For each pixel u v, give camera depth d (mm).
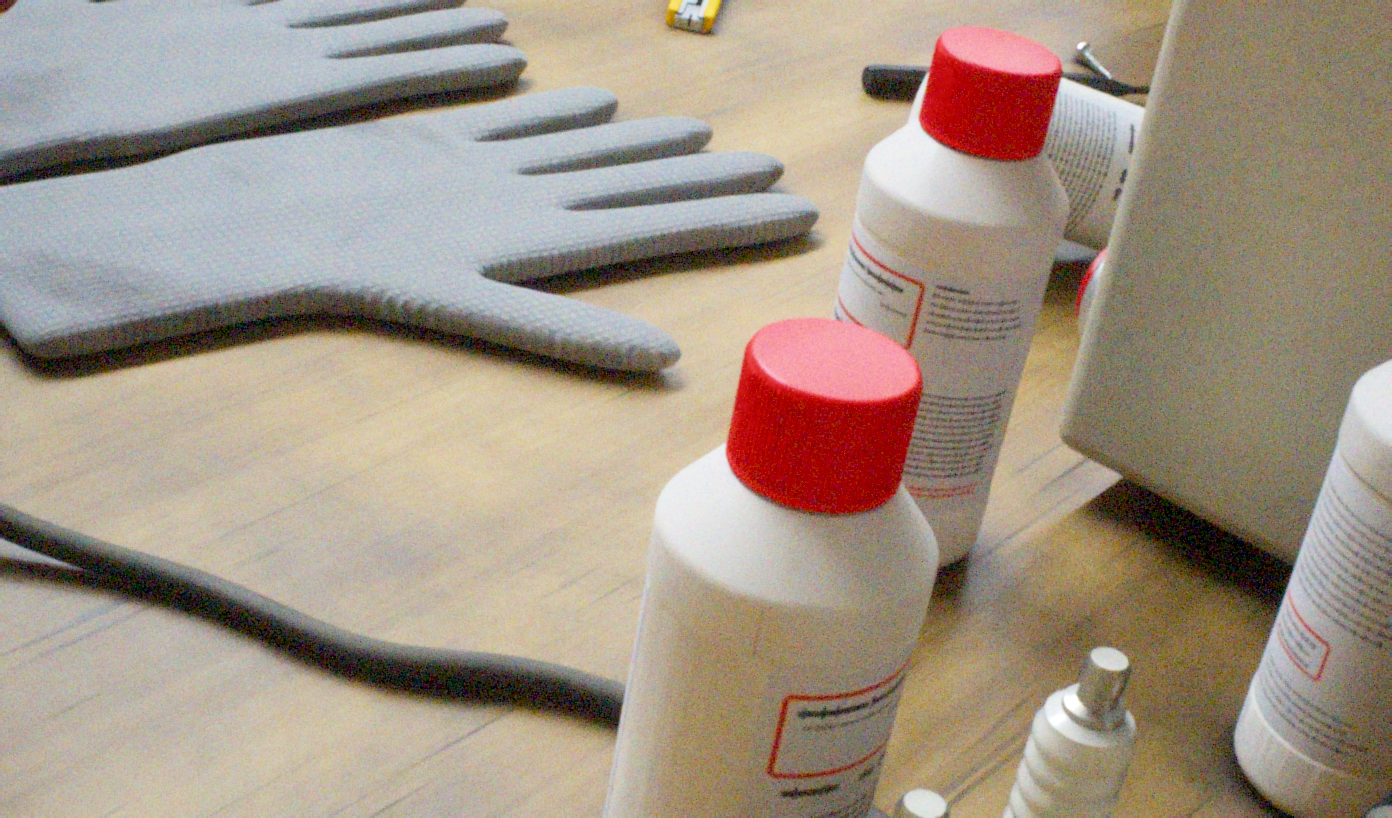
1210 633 515
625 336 565
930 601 507
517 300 571
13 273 540
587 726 448
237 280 555
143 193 587
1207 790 464
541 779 432
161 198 586
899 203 472
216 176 602
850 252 492
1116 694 302
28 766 407
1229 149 495
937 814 268
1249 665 506
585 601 484
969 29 478
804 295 625
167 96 641
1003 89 461
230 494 495
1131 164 514
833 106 747
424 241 590
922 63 797
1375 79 468
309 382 541
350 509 498
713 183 657
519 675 448
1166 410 526
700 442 549
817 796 358
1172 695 491
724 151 700
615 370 571
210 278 554
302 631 448
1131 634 509
